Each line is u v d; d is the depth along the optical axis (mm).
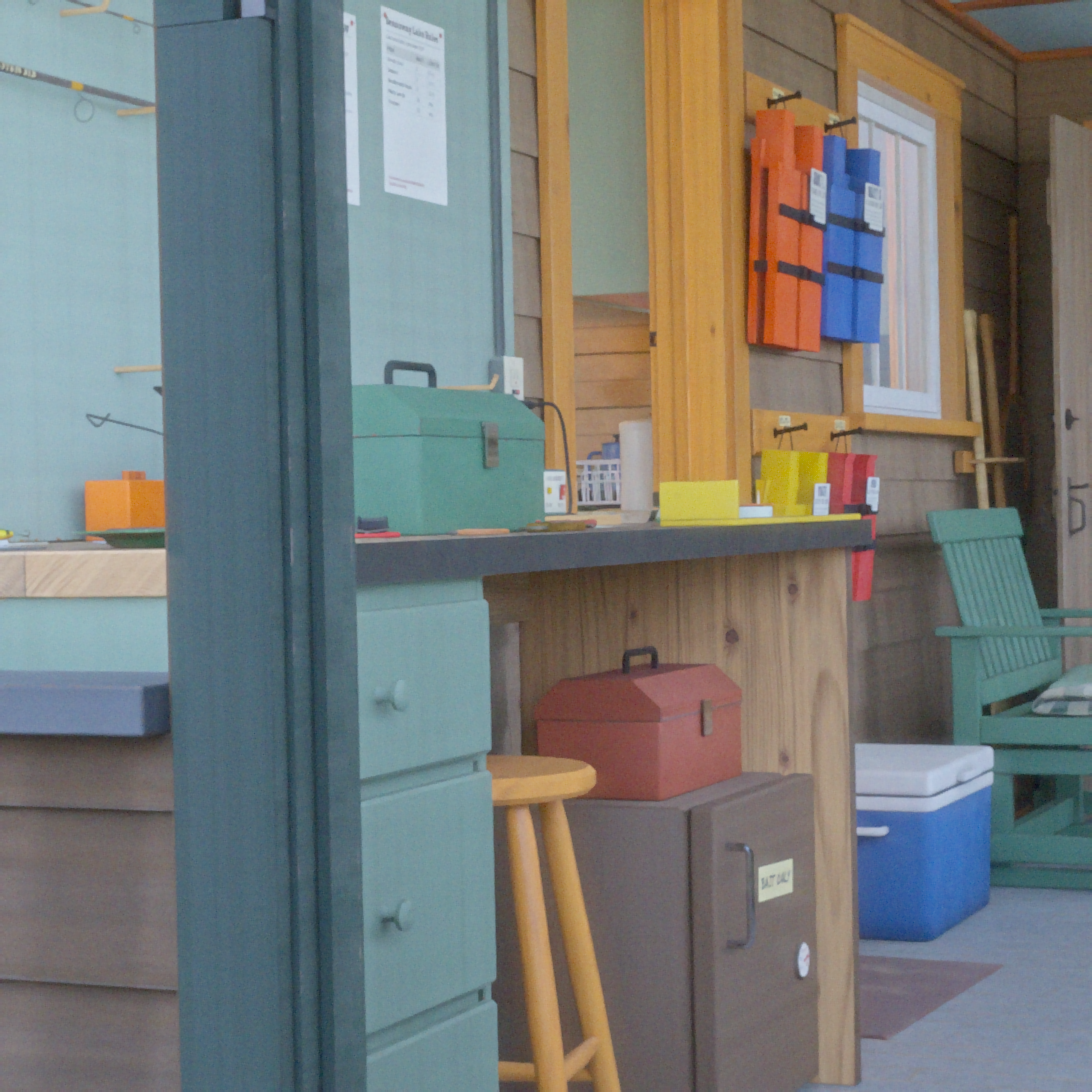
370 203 3745
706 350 5280
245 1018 1911
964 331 7082
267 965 1902
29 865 2022
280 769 1904
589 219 5612
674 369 5296
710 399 5278
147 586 2198
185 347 1919
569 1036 3645
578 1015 3298
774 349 5575
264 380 1893
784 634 4020
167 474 1928
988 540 6475
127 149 3143
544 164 4381
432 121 3940
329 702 1939
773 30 5602
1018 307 7825
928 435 6812
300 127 1934
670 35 5284
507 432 3096
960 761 5483
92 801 1989
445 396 3012
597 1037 3288
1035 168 7783
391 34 3814
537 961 3061
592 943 3292
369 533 2753
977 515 6420
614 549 2992
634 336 8315
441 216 3968
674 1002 3579
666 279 5312
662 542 3139
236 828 1910
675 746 3691
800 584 4008
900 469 6521
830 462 5760
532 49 4378
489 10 4130
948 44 7064
